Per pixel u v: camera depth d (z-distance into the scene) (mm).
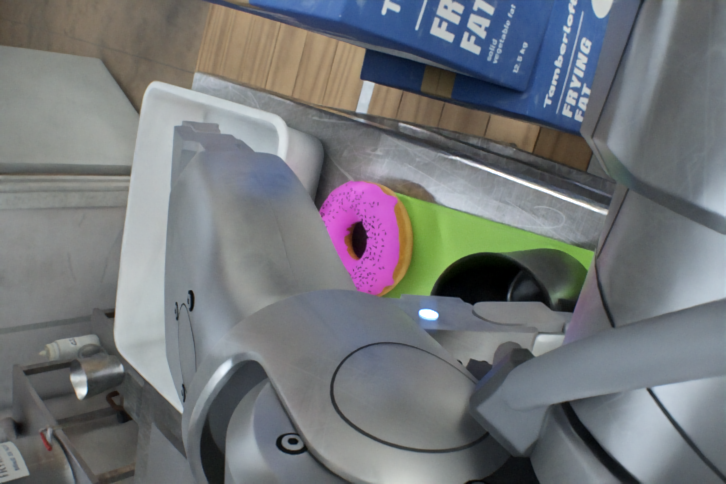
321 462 77
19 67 2176
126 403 1668
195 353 131
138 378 1620
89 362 1635
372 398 83
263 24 1871
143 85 2380
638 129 51
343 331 101
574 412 68
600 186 1068
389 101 1566
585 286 72
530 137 1317
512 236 428
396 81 755
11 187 1641
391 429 78
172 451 603
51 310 1911
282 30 1815
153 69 2324
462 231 455
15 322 1813
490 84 670
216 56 2041
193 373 135
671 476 50
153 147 641
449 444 77
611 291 61
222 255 130
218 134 214
